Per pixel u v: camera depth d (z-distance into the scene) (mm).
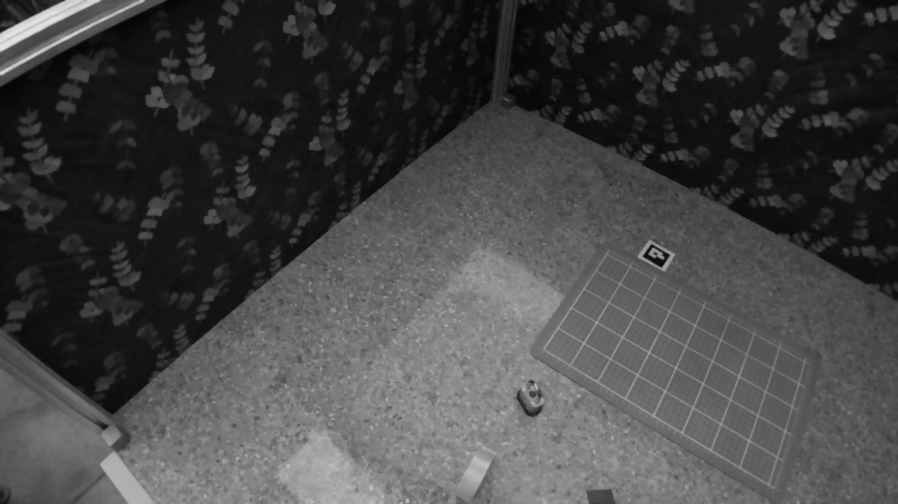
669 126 1000
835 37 700
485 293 884
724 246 964
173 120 575
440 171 1075
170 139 585
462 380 782
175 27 514
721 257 946
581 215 1005
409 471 694
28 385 539
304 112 750
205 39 553
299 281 891
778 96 819
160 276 679
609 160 1111
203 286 761
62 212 511
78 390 640
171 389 756
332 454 706
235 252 783
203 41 552
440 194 1032
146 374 747
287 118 728
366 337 825
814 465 694
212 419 730
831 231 901
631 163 1108
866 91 716
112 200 559
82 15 404
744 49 809
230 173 693
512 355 811
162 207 625
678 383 780
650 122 1023
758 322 852
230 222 741
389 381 779
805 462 698
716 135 945
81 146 494
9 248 476
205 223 701
